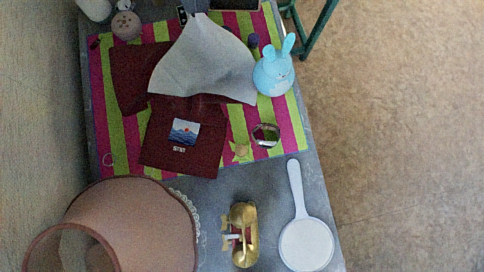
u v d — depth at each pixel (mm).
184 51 480
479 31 1631
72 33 660
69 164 546
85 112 614
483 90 1551
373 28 1614
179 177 589
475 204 1421
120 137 604
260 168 595
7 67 408
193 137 599
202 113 592
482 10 1664
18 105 423
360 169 1454
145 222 314
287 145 604
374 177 1446
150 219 324
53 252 336
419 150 1476
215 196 583
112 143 601
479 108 1529
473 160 1468
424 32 1617
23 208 388
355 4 1644
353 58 1574
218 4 639
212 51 486
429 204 1419
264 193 585
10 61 417
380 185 1438
